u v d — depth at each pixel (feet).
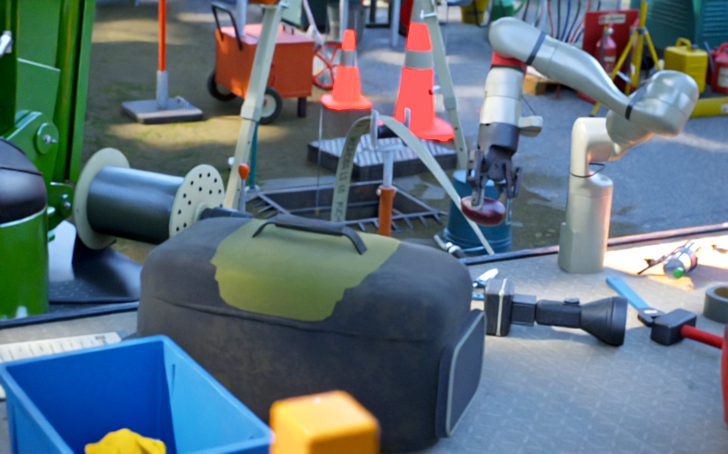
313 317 6.957
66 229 14.643
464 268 7.401
